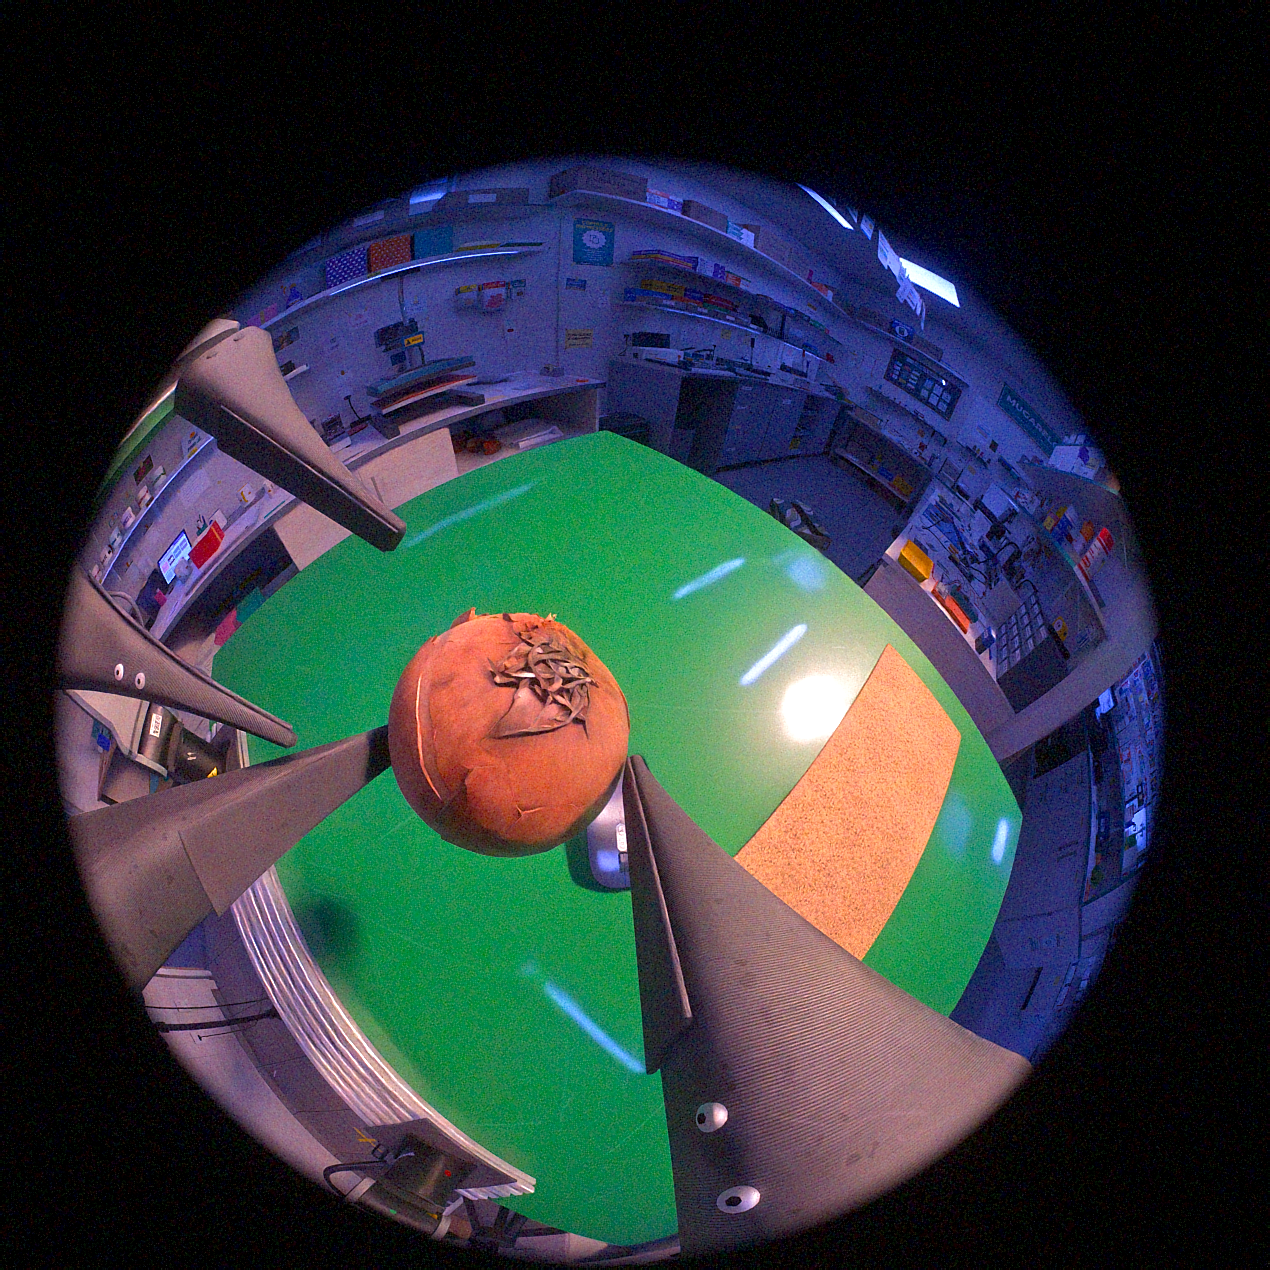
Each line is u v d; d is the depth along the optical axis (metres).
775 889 0.272
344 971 0.206
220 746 0.250
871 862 0.280
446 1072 0.172
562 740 0.077
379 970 0.215
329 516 0.061
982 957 0.735
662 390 1.438
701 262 0.701
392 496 0.981
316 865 0.251
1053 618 0.410
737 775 0.324
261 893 0.199
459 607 0.398
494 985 0.227
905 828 0.295
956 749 0.344
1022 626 0.525
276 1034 0.479
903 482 2.471
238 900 0.184
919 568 0.730
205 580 0.521
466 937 0.245
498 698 0.072
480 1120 0.143
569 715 0.078
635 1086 0.183
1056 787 0.800
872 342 1.367
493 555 0.441
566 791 0.078
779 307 1.137
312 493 0.053
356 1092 0.110
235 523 0.627
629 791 0.080
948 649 0.694
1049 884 0.491
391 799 0.293
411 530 0.474
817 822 0.301
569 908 0.265
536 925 0.256
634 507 0.506
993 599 0.685
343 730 0.319
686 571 0.442
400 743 0.073
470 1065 0.181
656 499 0.523
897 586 0.760
